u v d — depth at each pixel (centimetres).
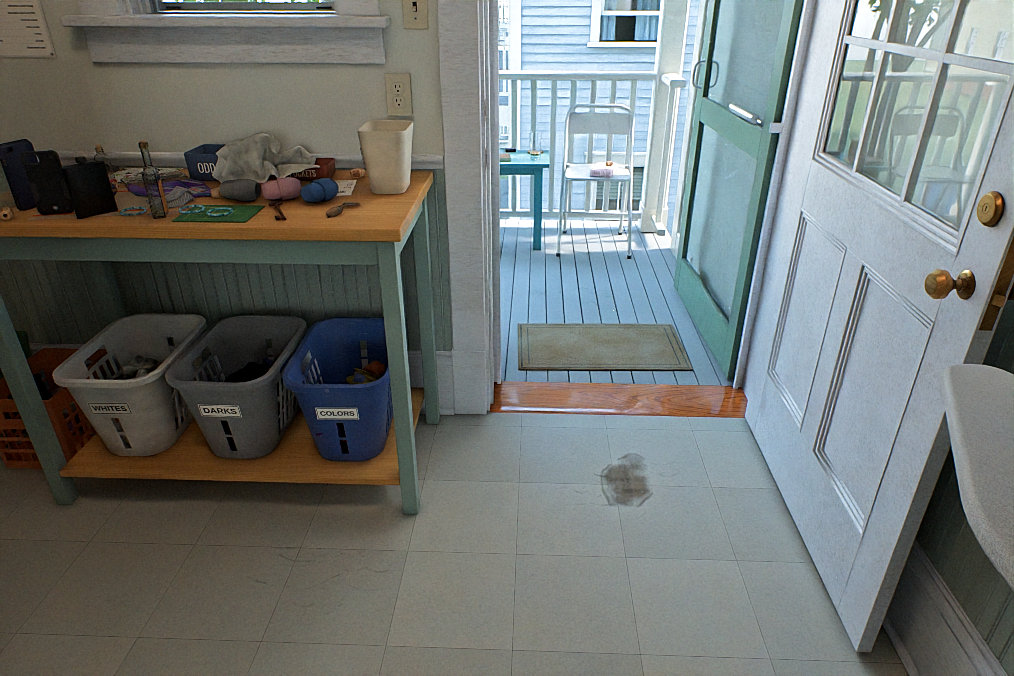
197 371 203.9
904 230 140.8
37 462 218.3
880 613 151.7
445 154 203.5
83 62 196.7
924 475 133.0
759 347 229.3
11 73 199.0
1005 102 110.9
